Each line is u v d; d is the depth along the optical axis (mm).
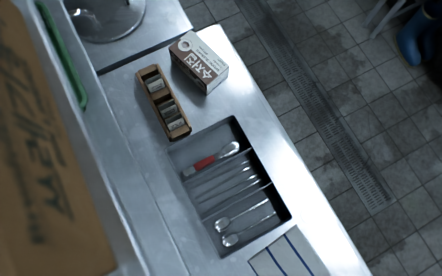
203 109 1145
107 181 342
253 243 1029
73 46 726
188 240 1023
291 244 1029
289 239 1033
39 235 200
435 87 2161
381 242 1872
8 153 207
